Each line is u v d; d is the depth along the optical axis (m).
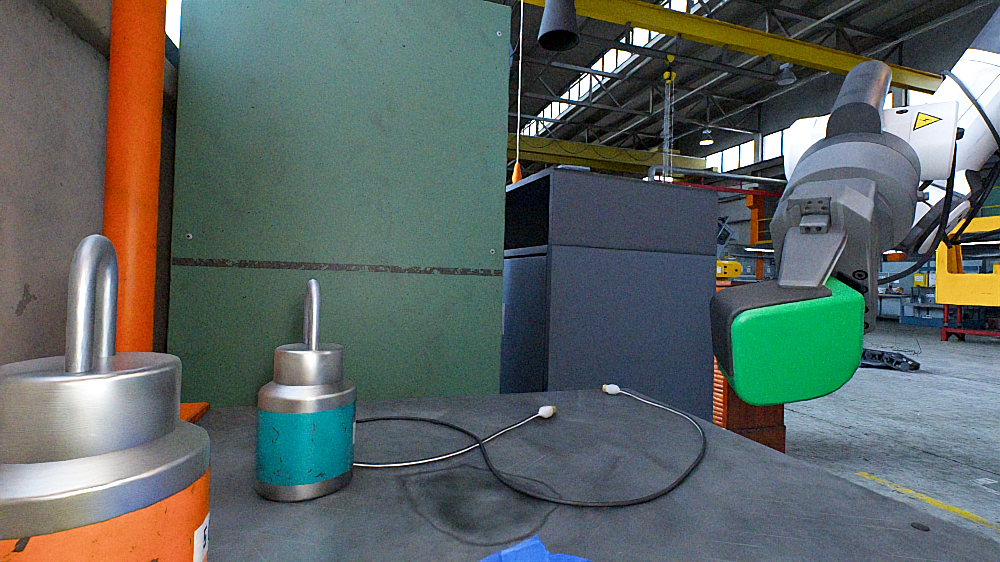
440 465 0.402
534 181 1.358
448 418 0.538
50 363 0.186
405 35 0.821
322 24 0.778
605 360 1.305
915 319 13.522
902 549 0.293
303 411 0.330
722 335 0.274
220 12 0.732
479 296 0.860
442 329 0.839
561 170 1.249
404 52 0.820
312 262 0.772
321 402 0.336
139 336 0.456
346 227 0.789
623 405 0.619
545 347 1.248
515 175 1.768
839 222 0.287
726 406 2.429
